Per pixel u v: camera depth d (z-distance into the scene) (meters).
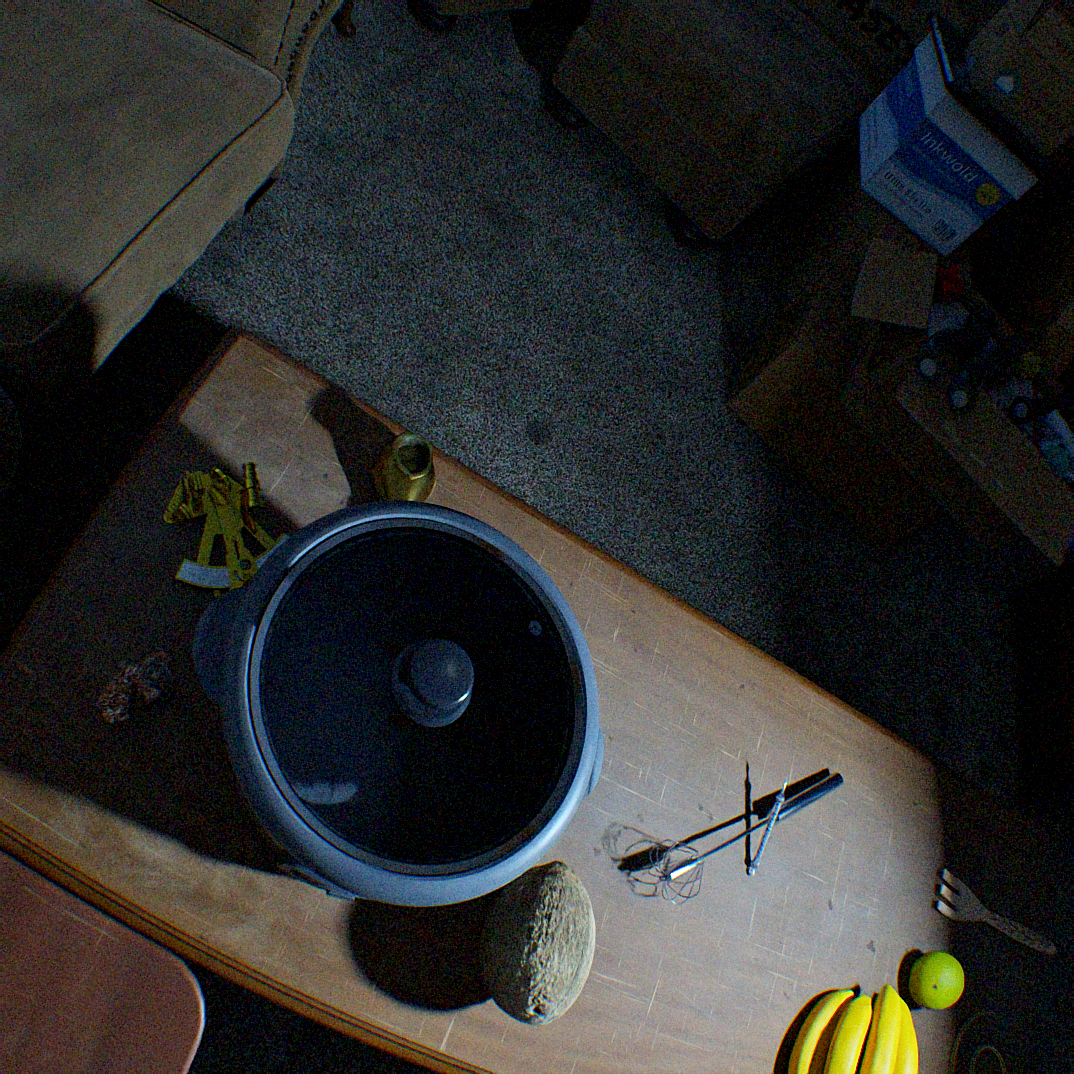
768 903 0.800
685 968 0.731
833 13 2.094
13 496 0.964
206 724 0.634
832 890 0.842
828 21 2.120
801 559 1.580
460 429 1.342
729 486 1.568
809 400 1.535
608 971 0.698
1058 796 1.512
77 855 0.543
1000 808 1.020
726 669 0.898
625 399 1.544
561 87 1.705
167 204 0.778
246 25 0.902
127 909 0.549
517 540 0.844
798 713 0.920
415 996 0.617
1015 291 1.928
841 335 1.541
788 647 1.473
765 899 0.801
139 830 0.574
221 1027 0.838
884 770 0.946
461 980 0.640
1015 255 2.276
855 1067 0.687
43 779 0.553
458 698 0.478
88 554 0.640
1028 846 1.019
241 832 0.612
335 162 1.461
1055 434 1.367
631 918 0.730
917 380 1.226
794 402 1.557
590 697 0.564
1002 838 1.000
